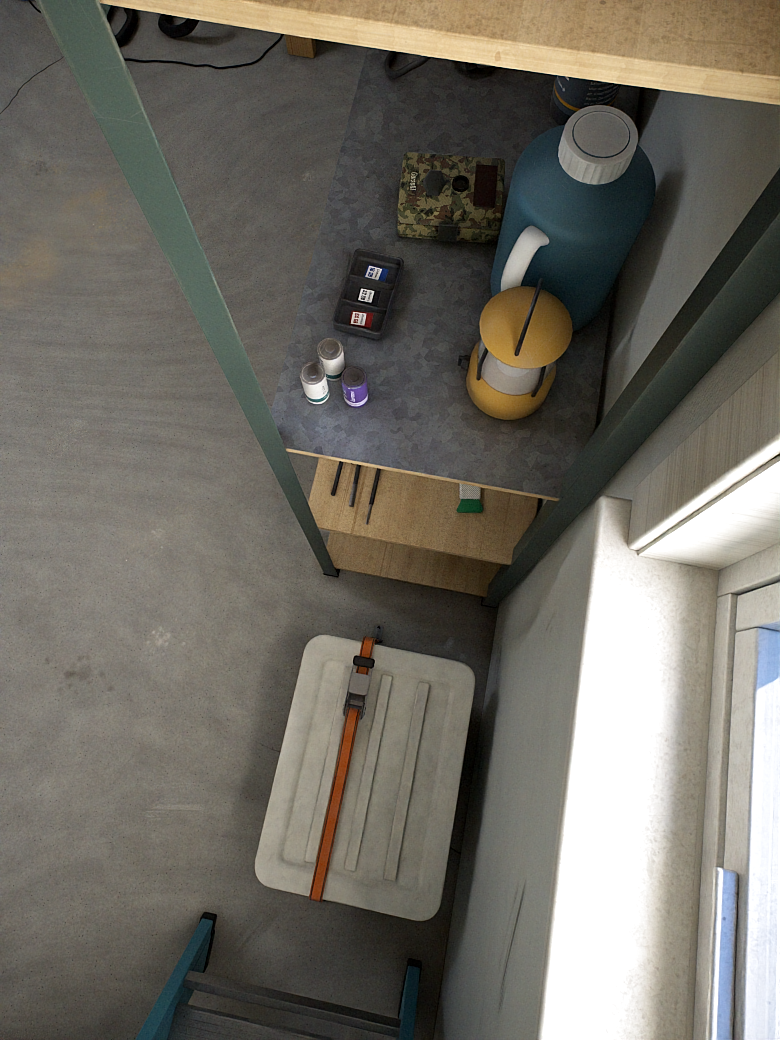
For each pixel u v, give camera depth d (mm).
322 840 1323
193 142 2181
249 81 2247
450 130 1096
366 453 944
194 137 2186
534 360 809
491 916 1098
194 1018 1270
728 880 543
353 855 1321
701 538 594
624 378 880
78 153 2170
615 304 1026
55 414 1923
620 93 1113
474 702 1701
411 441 949
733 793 576
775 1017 510
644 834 607
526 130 1095
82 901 1585
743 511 518
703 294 503
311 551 1810
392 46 353
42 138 2186
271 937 1562
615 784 618
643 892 594
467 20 343
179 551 1812
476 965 1152
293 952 1554
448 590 1779
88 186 2136
